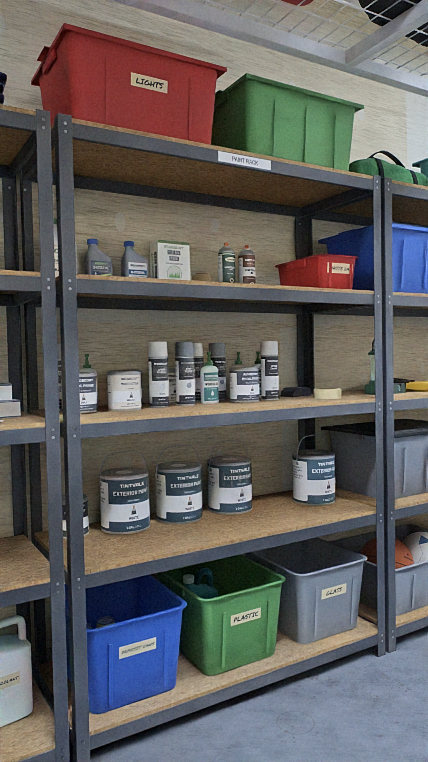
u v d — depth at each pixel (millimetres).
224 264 2239
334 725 1812
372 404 2176
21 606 1988
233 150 1848
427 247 2383
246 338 2451
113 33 2130
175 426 1762
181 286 1763
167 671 1827
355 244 2397
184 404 2014
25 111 1524
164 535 1938
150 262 2142
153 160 1903
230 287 1851
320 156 2116
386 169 2493
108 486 1965
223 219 2382
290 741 1741
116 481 1954
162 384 1954
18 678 1698
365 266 2364
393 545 2243
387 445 2215
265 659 2022
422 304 2302
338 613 2183
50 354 1565
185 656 2054
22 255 1967
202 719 1856
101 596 2083
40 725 1681
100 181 2080
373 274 2332
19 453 1974
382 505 2209
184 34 2275
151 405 1963
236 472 2175
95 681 1708
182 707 1794
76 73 1655
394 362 2899
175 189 2232
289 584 2129
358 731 1781
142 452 2222
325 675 2097
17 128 1520
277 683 2052
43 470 2034
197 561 1811
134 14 2169
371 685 2027
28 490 2010
